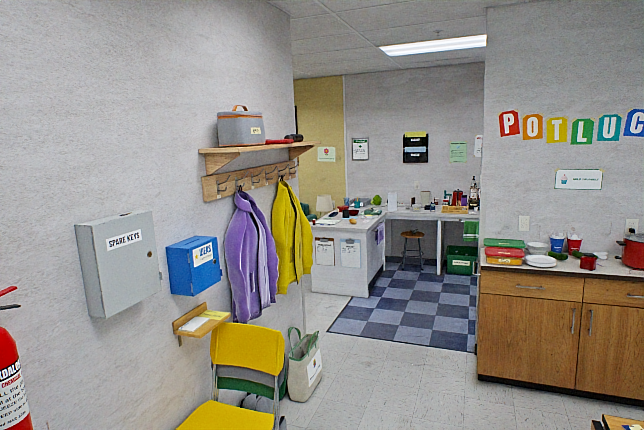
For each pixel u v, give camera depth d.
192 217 1.864
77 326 1.338
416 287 4.710
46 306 1.238
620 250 2.767
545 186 2.852
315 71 5.260
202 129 1.912
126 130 1.499
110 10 1.418
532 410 2.601
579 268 2.550
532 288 2.578
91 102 1.360
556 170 2.808
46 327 1.240
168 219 1.719
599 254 2.782
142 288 1.490
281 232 2.489
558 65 2.686
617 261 2.650
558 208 2.850
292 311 2.935
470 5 2.698
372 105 5.611
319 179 6.103
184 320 1.817
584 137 2.712
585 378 2.610
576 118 2.707
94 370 1.403
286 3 2.504
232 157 1.877
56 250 1.262
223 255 2.105
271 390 1.866
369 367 3.149
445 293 4.505
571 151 2.755
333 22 2.975
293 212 2.616
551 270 2.538
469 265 5.007
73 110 1.301
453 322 3.824
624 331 2.479
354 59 4.519
